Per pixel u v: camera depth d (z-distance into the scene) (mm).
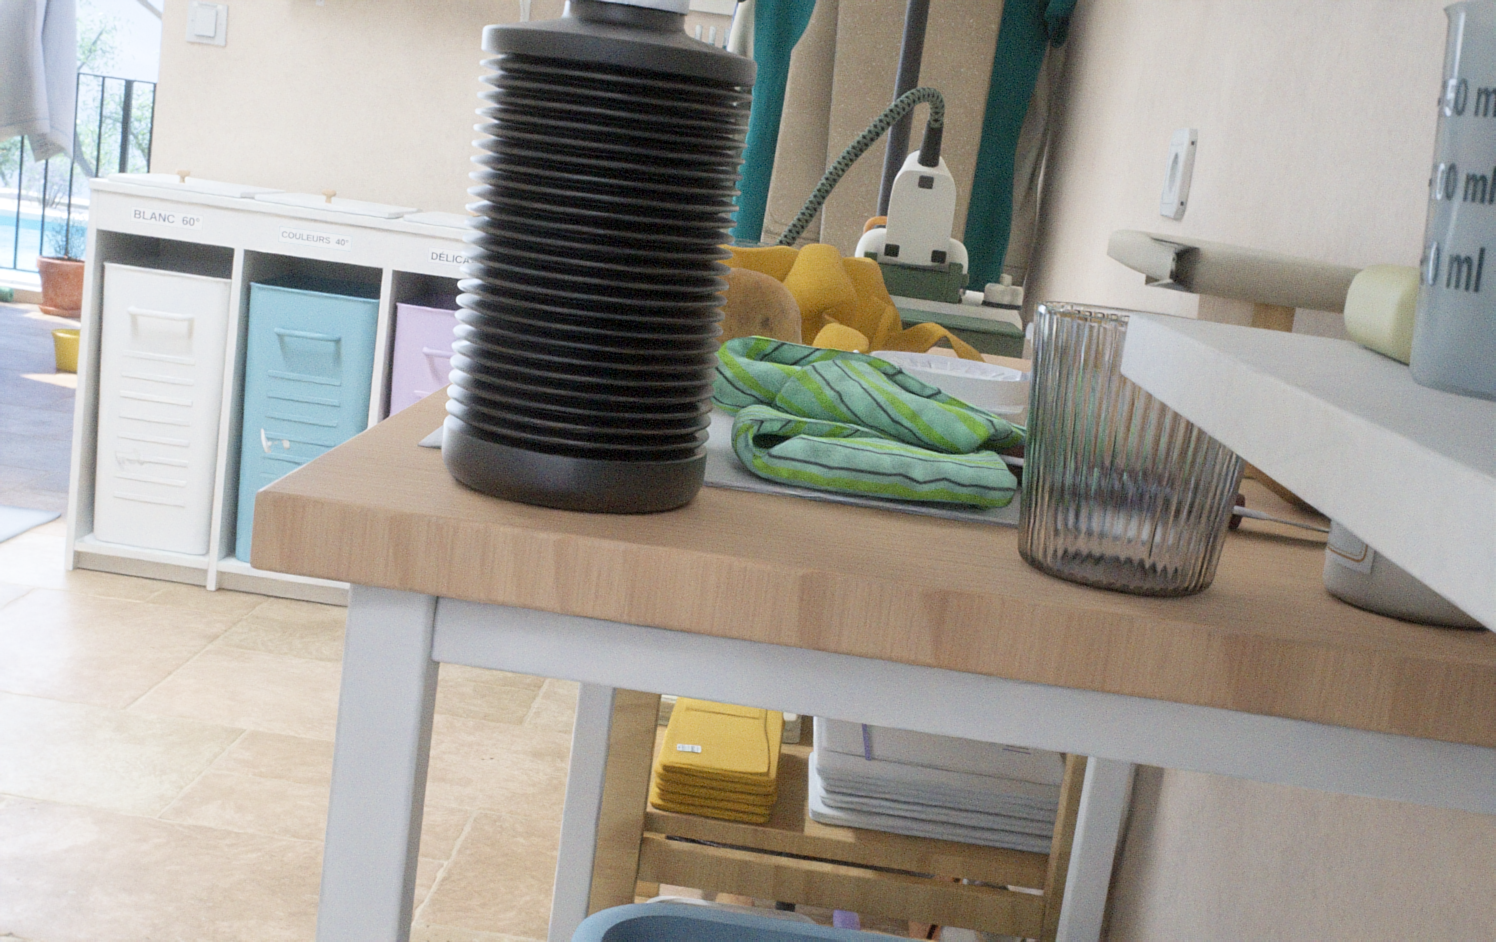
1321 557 748
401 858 646
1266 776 627
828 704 632
